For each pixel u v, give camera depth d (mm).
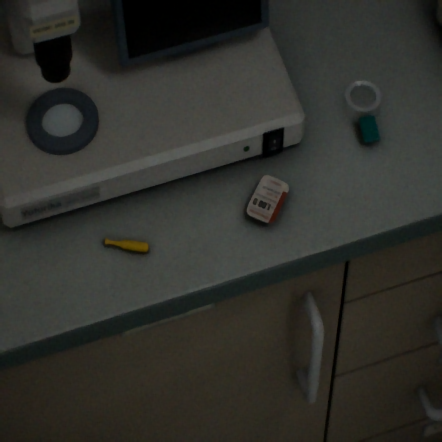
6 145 1158
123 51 1172
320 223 1166
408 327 1354
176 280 1132
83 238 1156
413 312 1334
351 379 1394
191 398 1305
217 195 1183
